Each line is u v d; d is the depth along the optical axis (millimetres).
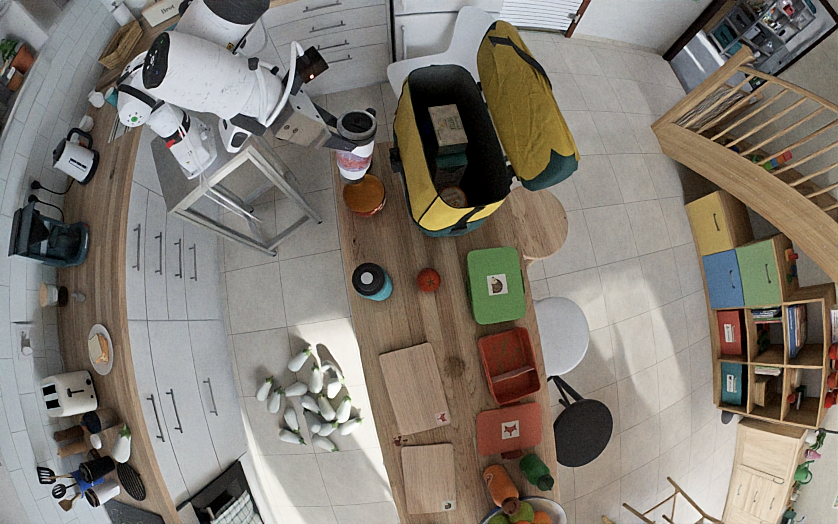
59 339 680
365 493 1498
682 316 1777
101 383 681
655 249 1846
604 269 1797
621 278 1794
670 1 1489
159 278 1037
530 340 792
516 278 755
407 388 749
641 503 1521
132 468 623
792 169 1175
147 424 747
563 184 1876
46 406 460
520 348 783
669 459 1588
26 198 525
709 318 1775
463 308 798
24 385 407
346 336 1654
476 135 625
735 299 1481
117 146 837
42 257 567
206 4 215
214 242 1649
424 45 1501
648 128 2030
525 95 416
